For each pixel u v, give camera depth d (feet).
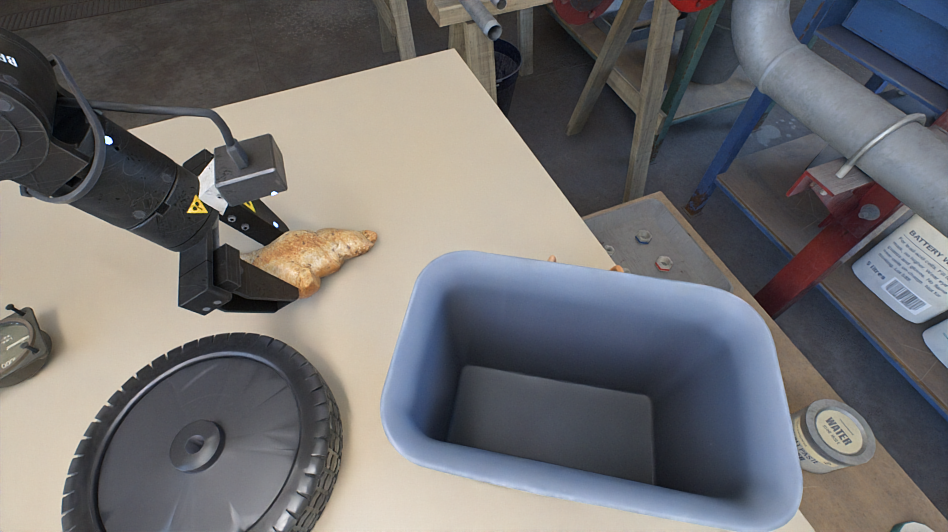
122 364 1.311
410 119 1.927
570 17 3.234
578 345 1.080
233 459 1.023
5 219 1.626
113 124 0.916
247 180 1.015
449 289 0.986
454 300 1.025
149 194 0.953
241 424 1.067
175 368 1.143
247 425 1.067
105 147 0.866
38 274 1.491
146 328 1.376
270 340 1.185
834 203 2.424
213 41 7.224
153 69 6.797
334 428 1.099
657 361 1.079
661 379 1.144
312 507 1.004
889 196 2.468
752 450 0.784
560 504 1.098
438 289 0.961
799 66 2.096
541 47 7.057
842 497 1.868
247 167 1.024
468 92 2.031
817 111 2.036
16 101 0.727
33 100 0.765
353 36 7.278
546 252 1.526
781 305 3.393
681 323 0.950
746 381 0.844
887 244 3.547
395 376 0.820
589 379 1.219
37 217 1.631
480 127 1.894
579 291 0.952
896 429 3.768
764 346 0.844
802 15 3.311
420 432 0.817
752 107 3.931
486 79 3.563
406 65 2.154
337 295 1.437
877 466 1.933
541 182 1.711
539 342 1.104
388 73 2.118
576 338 1.061
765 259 4.751
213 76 6.683
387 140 1.852
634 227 2.667
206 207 1.062
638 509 0.689
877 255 3.631
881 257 3.604
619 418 1.200
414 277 1.473
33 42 7.247
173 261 1.516
